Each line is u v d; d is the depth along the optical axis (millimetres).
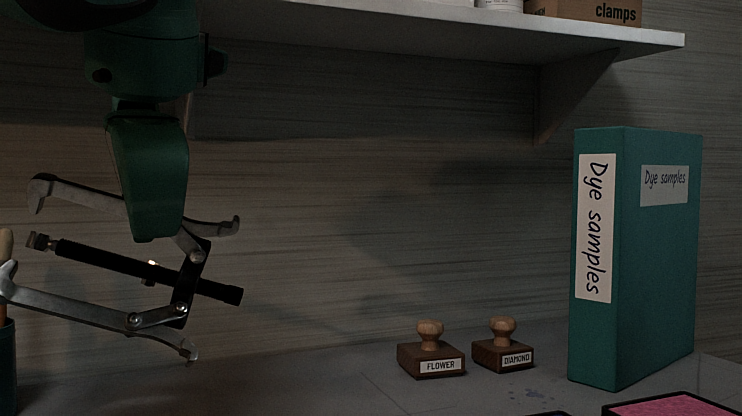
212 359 817
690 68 1135
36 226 723
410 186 919
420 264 935
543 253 1029
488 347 782
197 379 743
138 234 461
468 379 746
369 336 908
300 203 851
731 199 1204
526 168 1002
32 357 731
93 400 675
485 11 718
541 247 1026
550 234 1032
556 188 1030
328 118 859
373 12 663
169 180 454
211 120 795
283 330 854
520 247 1009
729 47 1171
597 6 835
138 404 663
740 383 742
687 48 1128
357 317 898
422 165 924
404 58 900
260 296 837
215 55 537
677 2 1110
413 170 919
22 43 705
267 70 820
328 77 855
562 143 1029
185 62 478
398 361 792
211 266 808
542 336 944
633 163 699
